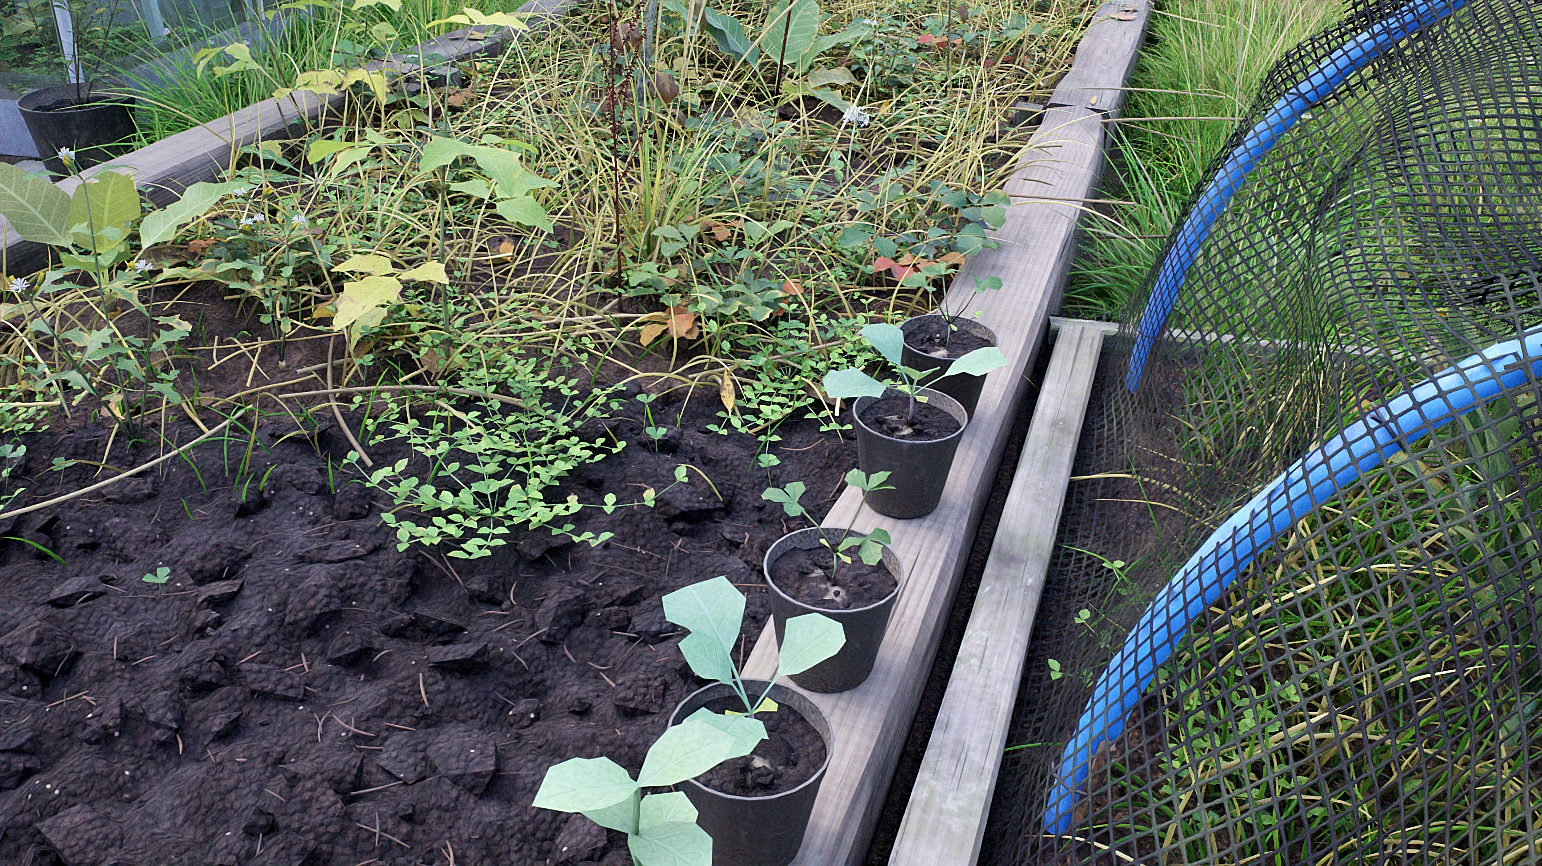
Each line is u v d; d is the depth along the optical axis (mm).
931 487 956
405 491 979
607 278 1438
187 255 1451
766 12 2498
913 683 827
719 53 2384
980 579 1007
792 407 1178
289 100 1893
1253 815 544
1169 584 677
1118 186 2293
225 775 760
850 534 818
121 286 964
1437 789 744
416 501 984
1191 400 1225
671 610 668
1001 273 1414
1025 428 1230
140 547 963
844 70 2132
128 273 1052
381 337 1257
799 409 1211
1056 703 840
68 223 1234
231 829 723
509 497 992
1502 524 534
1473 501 1049
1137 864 573
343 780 745
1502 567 815
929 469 941
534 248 1479
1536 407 977
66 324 1240
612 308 1383
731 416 1159
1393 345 1535
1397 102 939
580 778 474
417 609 892
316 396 1219
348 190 1612
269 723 805
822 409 1219
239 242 1349
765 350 1259
